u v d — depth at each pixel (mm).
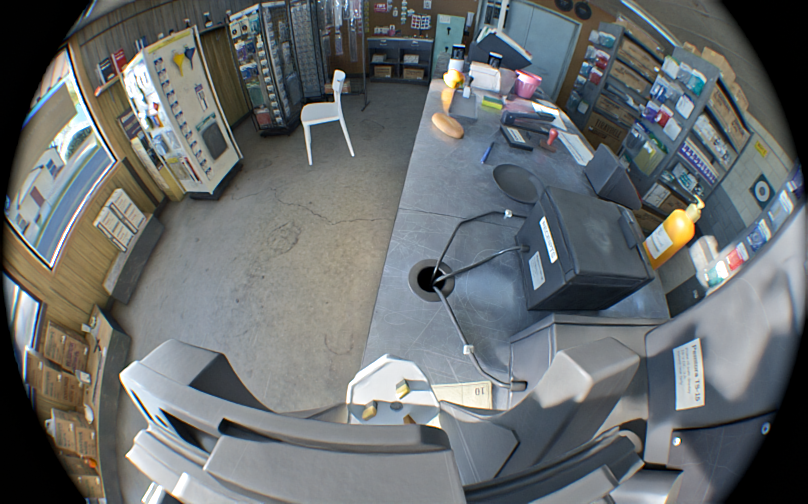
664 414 82
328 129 2461
